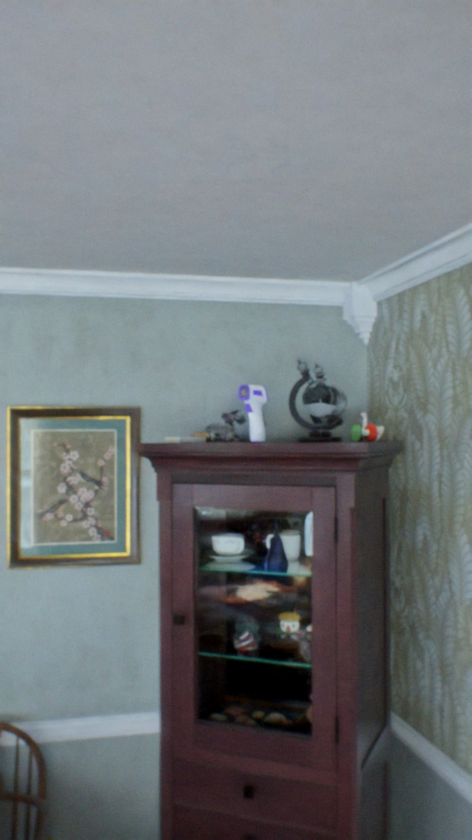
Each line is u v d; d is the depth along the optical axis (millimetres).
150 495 2393
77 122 1203
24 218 1734
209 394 2444
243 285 2448
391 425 2382
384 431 2434
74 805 2316
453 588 2003
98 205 1641
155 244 1981
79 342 2353
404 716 2285
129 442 2356
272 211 1693
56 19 901
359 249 2043
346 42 959
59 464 2315
